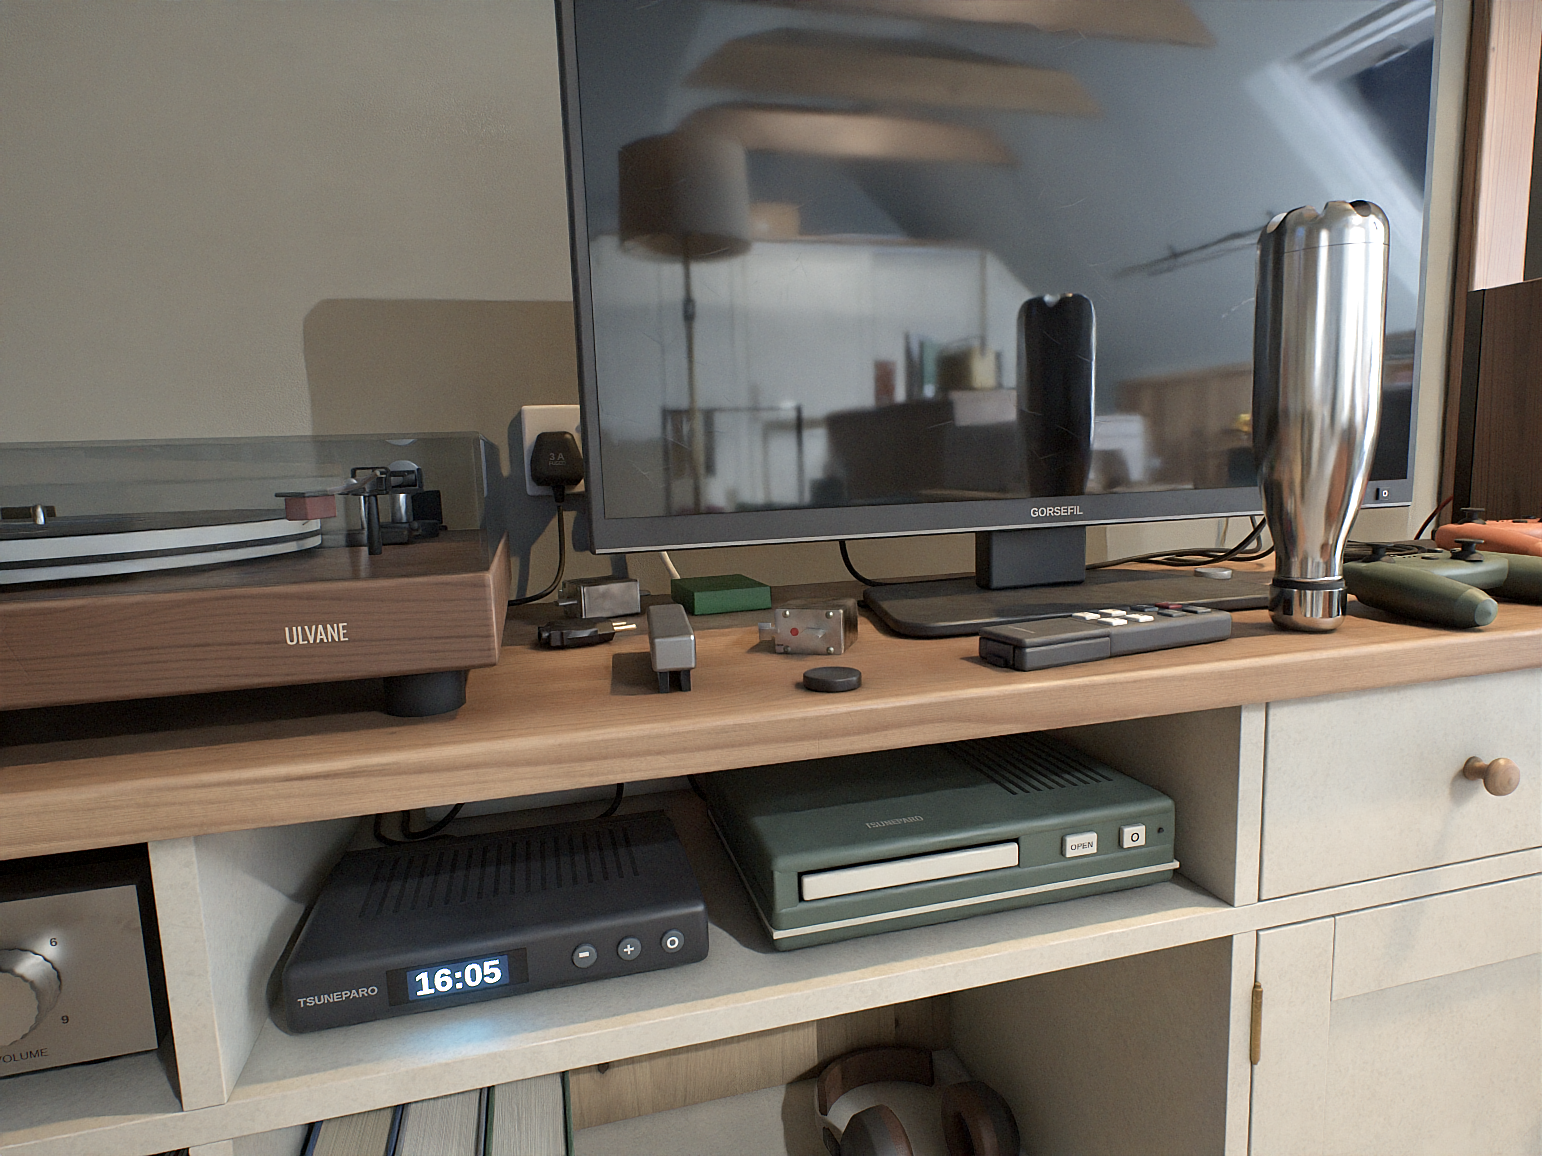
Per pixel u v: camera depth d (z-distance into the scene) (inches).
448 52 31.49
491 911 19.48
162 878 15.40
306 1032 17.80
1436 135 43.04
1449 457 45.13
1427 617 23.07
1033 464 27.06
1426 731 22.68
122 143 29.31
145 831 14.61
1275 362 21.83
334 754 15.55
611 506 23.91
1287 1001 22.55
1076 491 27.57
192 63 29.55
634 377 23.66
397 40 31.03
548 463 32.81
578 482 33.34
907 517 26.23
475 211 32.34
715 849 26.03
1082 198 26.43
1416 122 29.22
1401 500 31.01
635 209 23.15
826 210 24.47
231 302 30.67
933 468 26.22
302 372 31.50
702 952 19.72
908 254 25.23
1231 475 29.00
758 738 17.21
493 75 31.95
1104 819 21.75
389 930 18.82
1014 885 21.29
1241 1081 22.47
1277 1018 22.53
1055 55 25.66
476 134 32.04
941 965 19.75
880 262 25.04
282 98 30.34
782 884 19.74
